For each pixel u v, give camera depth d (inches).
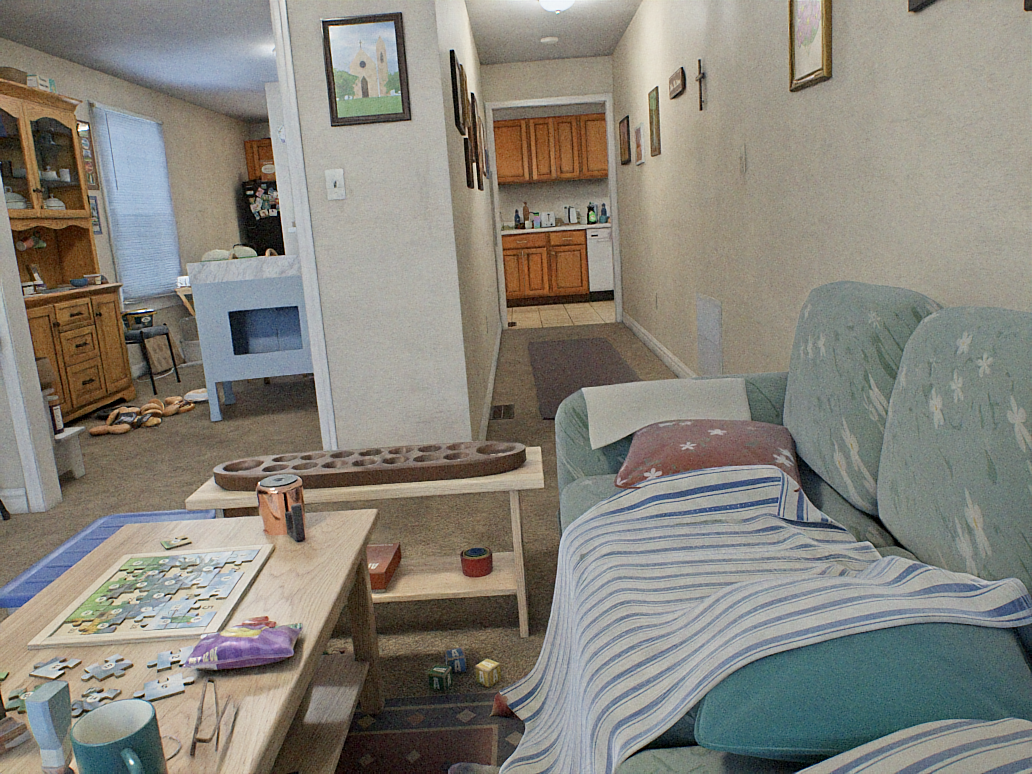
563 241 374.68
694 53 159.38
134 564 58.69
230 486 78.58
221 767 35.72
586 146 377.65
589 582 54.89
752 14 119.98
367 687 68.53
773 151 115.33
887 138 79.51
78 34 202.23
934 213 71.51
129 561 59.32
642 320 257.62
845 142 89.84
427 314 123.99
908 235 76.74
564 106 385.66
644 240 241.73
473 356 144.99
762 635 37.63
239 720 39.21
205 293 181.33
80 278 217.85
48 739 33.62
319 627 48.17
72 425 195.07
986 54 61.50
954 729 29.96
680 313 193.81
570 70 287.67
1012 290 60.66
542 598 88.73
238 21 203.93
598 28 242.88
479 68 277.02
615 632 46.73
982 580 40.75
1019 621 37.10
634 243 263.32
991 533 40.52
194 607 51.08
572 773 47.31
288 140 118.30
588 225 372.56
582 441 77.92
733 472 62.52
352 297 123.51
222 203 346.06
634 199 256.20
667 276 207.68
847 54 87.34
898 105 76.64
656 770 35.04
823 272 99.54
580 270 377.81
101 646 47.47
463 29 187.84
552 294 380.64
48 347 183.40
